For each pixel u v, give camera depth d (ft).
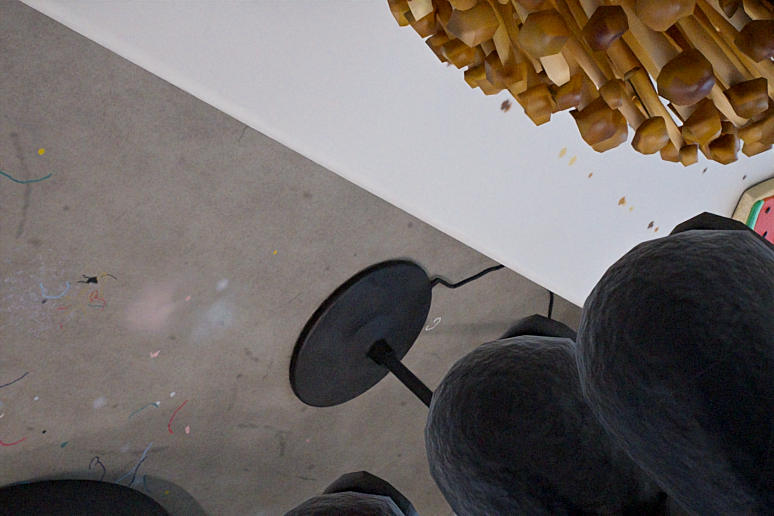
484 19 0.520
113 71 3.963
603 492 0.268
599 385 0.230
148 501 5.428
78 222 4.255
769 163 1.580
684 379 0.217
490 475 0.274
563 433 0.271
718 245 0.227
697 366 0.216
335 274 5.513
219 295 5.034
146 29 0.760
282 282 5.276
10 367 4.455
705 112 0.541
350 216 5.326
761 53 0.478
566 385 0.277
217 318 5.117
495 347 0.290
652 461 0.228
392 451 6.957
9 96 3.748
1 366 4.420
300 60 0.871
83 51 3.835
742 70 0.578
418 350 6.458
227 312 5.139
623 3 0.535
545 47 0.497
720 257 0.224
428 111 1.011
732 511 0.218
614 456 0.272
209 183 4.590
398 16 0.592
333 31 0.876
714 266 0.223
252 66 0.842
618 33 0.481
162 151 4.326
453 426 0.281
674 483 0.226
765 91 0.522
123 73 3.996
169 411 5.278
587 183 1.275
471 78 0.630
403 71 0.957
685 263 0.225
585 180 1.268
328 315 5.567
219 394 5.457
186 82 0.811
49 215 4.145
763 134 0.569
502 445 0.273
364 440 6.648
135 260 4.566
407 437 6.980
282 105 0.886
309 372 5.735
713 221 0.249
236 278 5.043
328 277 5.490
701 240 0.231
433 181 1.078
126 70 3.997
